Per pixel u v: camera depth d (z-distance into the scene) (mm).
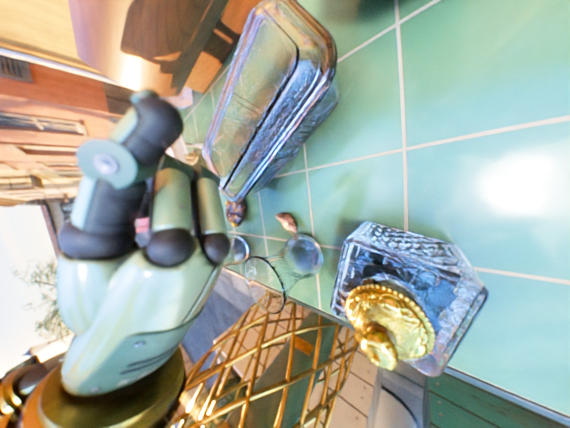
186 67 220
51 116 3182
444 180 113
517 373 104
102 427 54
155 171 57
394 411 802
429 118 112
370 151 142
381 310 83
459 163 107
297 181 201
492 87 91
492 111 93
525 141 87
